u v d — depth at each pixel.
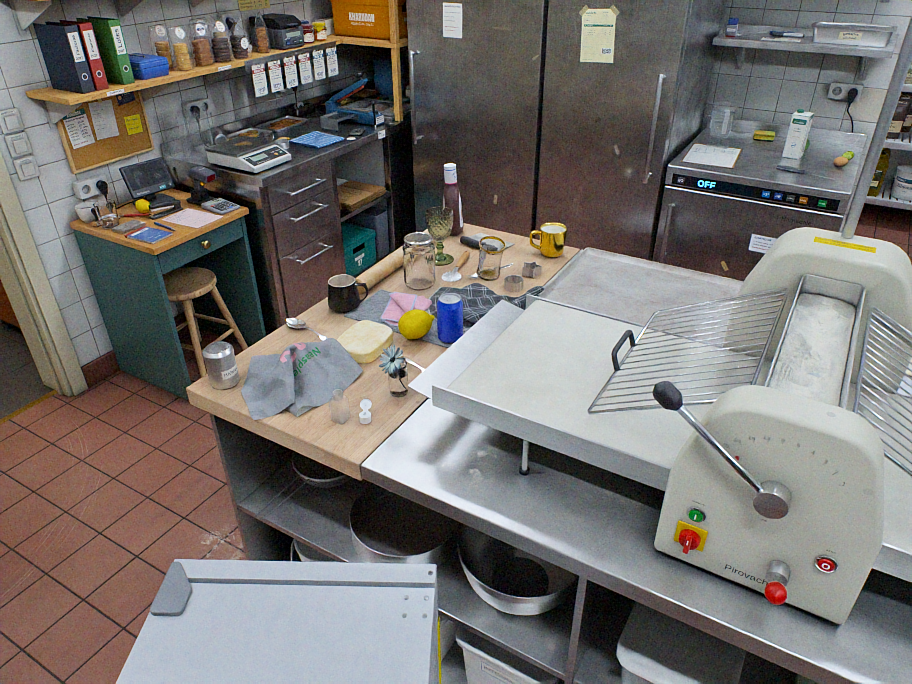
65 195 2.796
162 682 1.032
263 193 2.937
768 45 2.973
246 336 3.384
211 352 1.599
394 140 3.679
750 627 1.054
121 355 3.164
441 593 1.579
